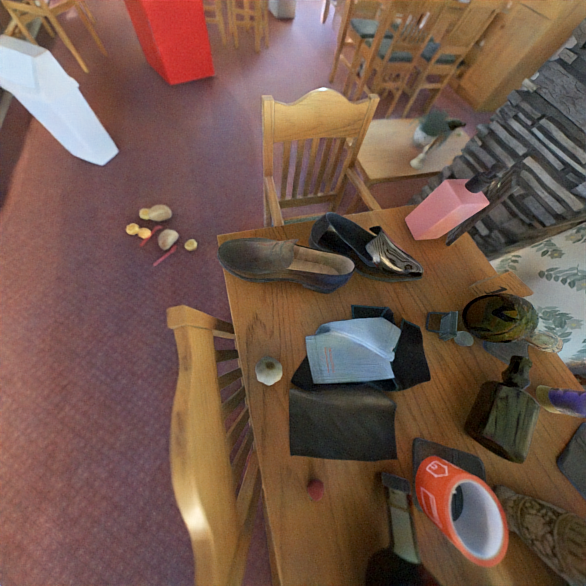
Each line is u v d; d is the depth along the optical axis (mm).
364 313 396
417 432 324
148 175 1427
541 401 363
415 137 1178
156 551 727
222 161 1569
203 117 1763
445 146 1257
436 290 438
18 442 799
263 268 357
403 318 403
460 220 428
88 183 1340
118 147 1503
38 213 1210
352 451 302
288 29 2748
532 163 667
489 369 381
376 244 368
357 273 433
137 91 1804
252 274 365
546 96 612
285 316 376
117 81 1830
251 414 308
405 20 1435
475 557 231
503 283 397
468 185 375
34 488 754
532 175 686
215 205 1388
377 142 1189
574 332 551
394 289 427
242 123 1792
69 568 688
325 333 357
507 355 393
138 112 1690
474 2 1431
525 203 716
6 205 1207
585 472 325
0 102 1549
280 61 2349
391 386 343
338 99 523
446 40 1610
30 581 668
